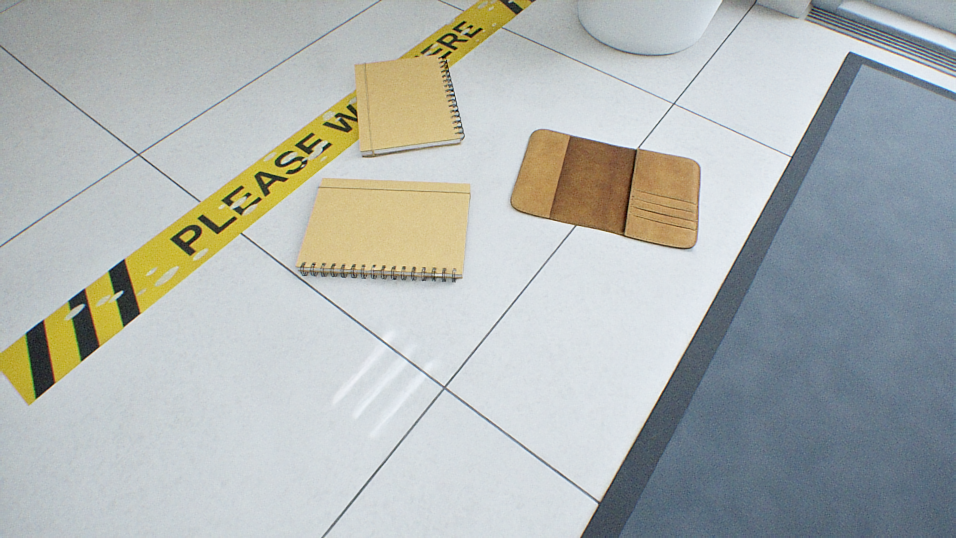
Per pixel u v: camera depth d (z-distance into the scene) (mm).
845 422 526
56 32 890
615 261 640
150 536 461
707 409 532
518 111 791
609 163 731
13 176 700
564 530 472
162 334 572
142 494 480
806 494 487
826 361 564
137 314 585
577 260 639
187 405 529
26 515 466
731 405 535
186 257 630
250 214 669
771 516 476
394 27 910
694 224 669
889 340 580
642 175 714
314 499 482
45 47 866
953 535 467
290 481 490
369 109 765
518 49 880
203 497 480
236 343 568
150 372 547
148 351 561
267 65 844
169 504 476
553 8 953
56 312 584
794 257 641
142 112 776
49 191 686
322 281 615
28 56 852
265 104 790
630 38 849
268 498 481
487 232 661
